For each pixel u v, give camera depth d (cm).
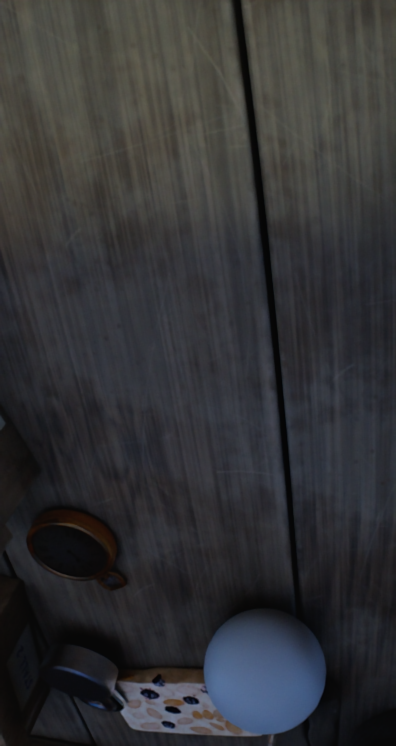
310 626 34.3
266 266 24.9
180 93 21.7
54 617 38.7
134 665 39.7
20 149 23.9
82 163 23.7
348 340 25.2
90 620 38.1
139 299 26.2
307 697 29.5
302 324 25.3
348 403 26.7
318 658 30.5
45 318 27.6
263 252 24.4
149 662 39.2
